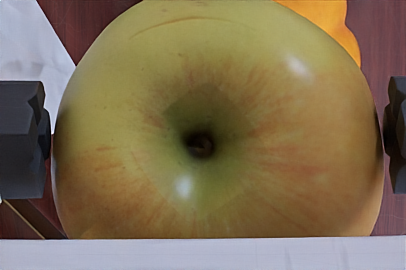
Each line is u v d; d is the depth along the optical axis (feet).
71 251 0.420
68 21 1.325
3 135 0.519
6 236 1.399
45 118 0.578
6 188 0.552
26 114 0.531
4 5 1.306
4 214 1.391
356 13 1.323
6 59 1.327
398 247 0.417
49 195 1.384
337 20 1.192
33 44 1.323
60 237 1.361
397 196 1.385
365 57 1.337
